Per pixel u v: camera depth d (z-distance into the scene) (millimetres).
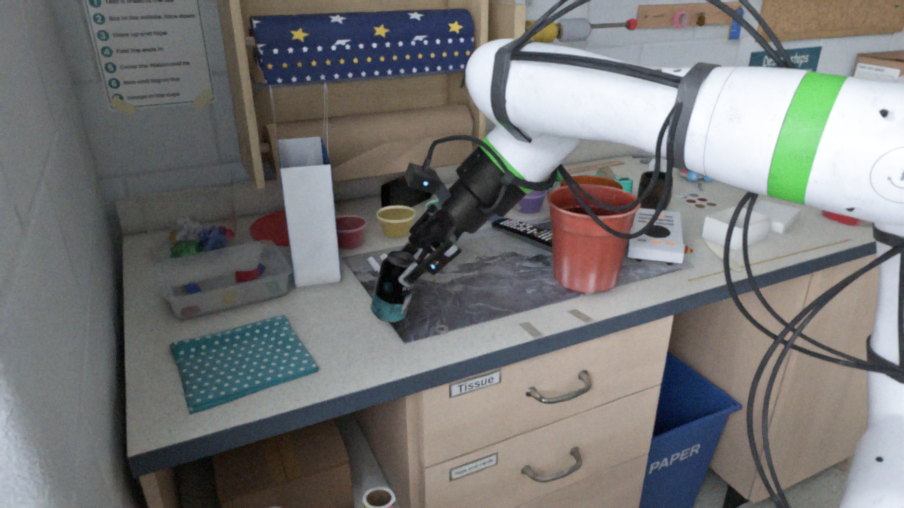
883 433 744
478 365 970
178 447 792
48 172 772
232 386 887
